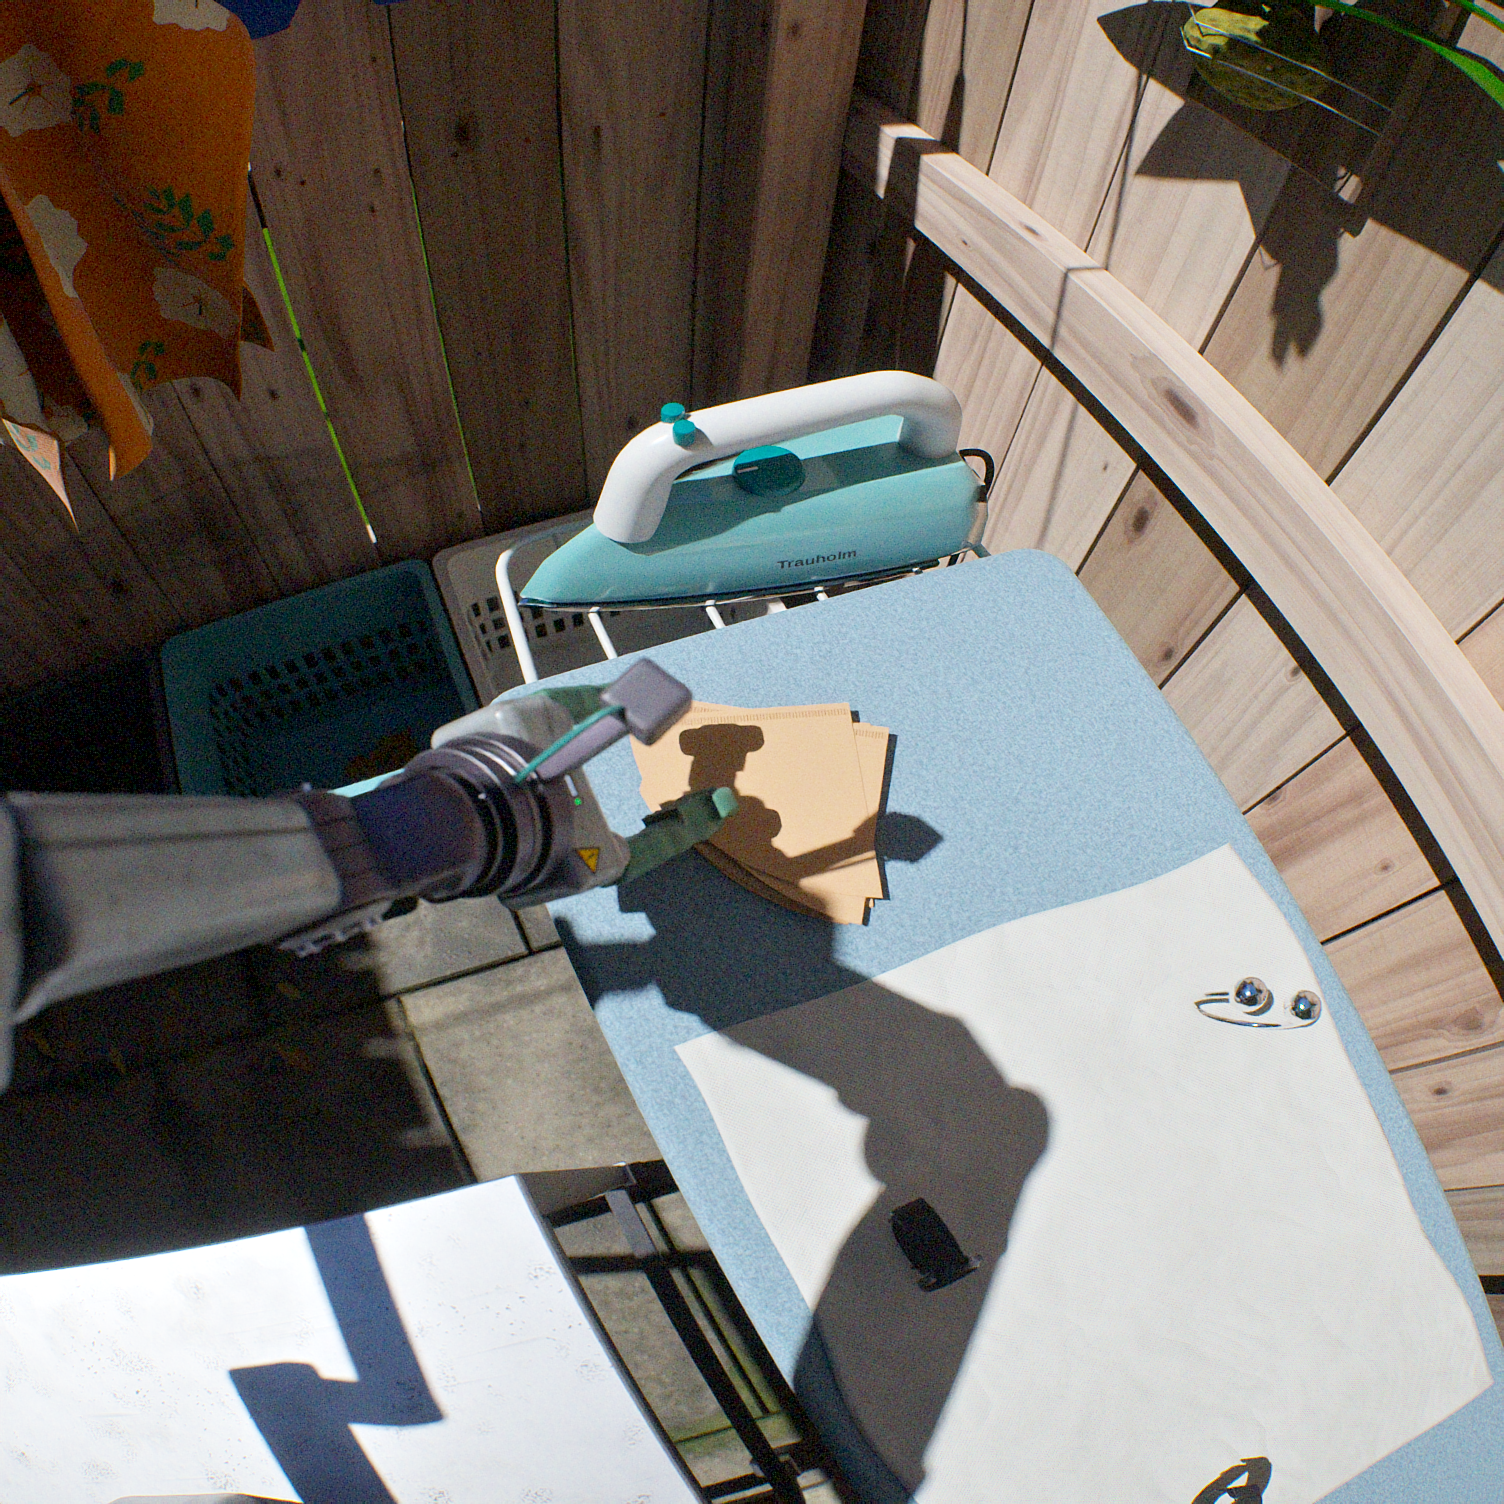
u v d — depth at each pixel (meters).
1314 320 0.509
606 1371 0.378
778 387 1.156
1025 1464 0.368
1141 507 0.763
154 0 0.294
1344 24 0.334
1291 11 0.338
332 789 1.450
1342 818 0.666
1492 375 0.406
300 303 0.867
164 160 0.377
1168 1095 0.473
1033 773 0.562
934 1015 0.490
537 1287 0.397
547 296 1.000
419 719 1.517
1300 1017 0.434
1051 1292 0.419
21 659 1.126
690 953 0.500
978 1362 0.399
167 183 0.391
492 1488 0.337
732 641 0.591
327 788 1.450
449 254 0.892
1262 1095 0.474
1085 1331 0.408
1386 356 0.471
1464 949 0.571
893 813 0.545
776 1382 1.079
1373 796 0.627
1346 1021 0.496
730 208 0.930
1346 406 0.520
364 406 1.040
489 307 0.983
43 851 0.144
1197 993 0.502
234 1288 0.376
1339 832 0.674
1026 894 0.526
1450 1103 0.606
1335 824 0.676
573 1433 0.359
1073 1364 0.398
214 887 0.197
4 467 0.850
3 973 0.132
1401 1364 0.385
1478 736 0.479
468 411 1.119
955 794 0.552
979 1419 0.382
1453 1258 0.419
